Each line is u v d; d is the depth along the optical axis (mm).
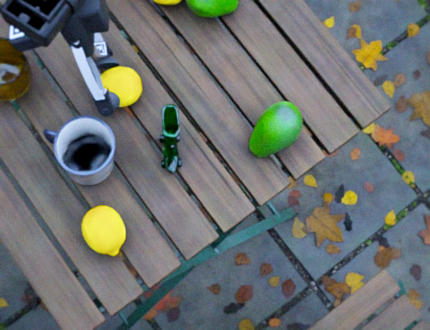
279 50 1334
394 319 1487
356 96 1318
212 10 1290
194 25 1340
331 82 1323
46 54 1314
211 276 1953
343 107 1323
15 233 1229
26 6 980
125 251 1230
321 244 1986
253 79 1318
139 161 1270
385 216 2012
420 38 2157
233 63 1324
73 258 1223
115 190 1255
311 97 1314
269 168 1277
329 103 1312
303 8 1359
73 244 1229
